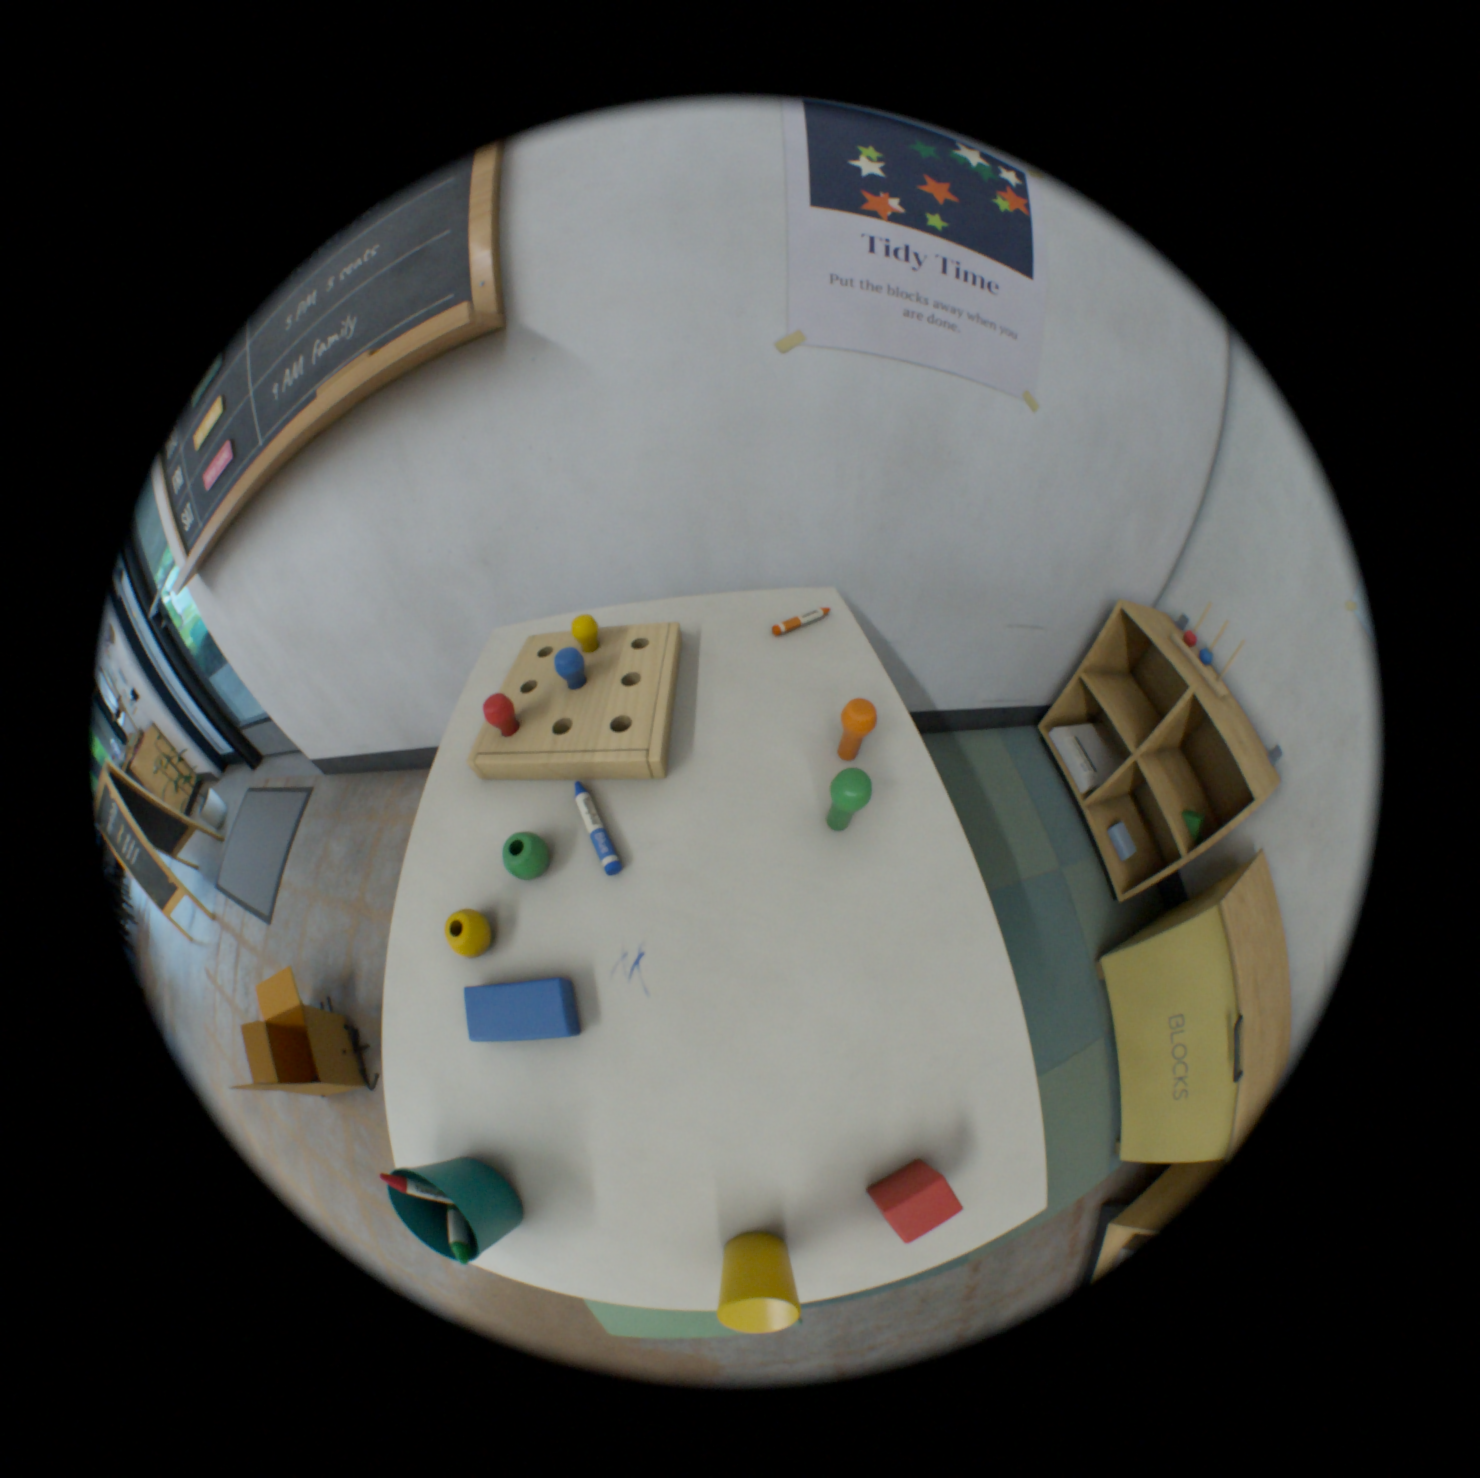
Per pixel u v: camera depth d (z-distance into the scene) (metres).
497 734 0.351
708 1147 0.165
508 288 0.195
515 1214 0.095
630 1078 0.197
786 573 0.629
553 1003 0.211
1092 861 0.736
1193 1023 0.219
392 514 0.415
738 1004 0.234
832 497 0.520
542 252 0.162
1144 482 0.381
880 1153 0.153
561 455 0.427
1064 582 0.622
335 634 0.554
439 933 0.252
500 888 0.284
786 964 0.252
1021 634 0.746
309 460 0.256
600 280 0.225
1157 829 0.674
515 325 0.248
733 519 0.545
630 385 0.362
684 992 0.240
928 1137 0.155
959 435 0.418
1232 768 0.407
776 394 0.390
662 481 0.485
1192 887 0.507
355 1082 0.348
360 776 0.952
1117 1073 0.367
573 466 0.444
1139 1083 0.276
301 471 0.261
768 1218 0.124
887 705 0.409
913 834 0.313
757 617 0.515
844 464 0.476
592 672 0.403
